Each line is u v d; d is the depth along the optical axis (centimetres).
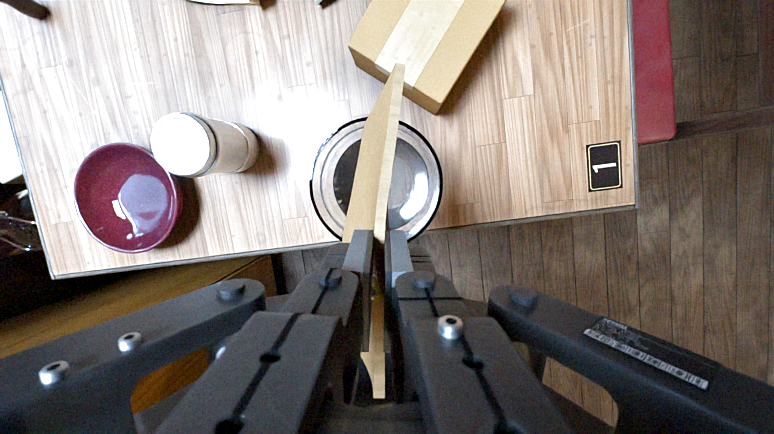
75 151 36.9
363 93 33.8
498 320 5.8
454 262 106.5
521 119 33.1
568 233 102.7
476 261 106.0
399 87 10.4
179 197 33.8
